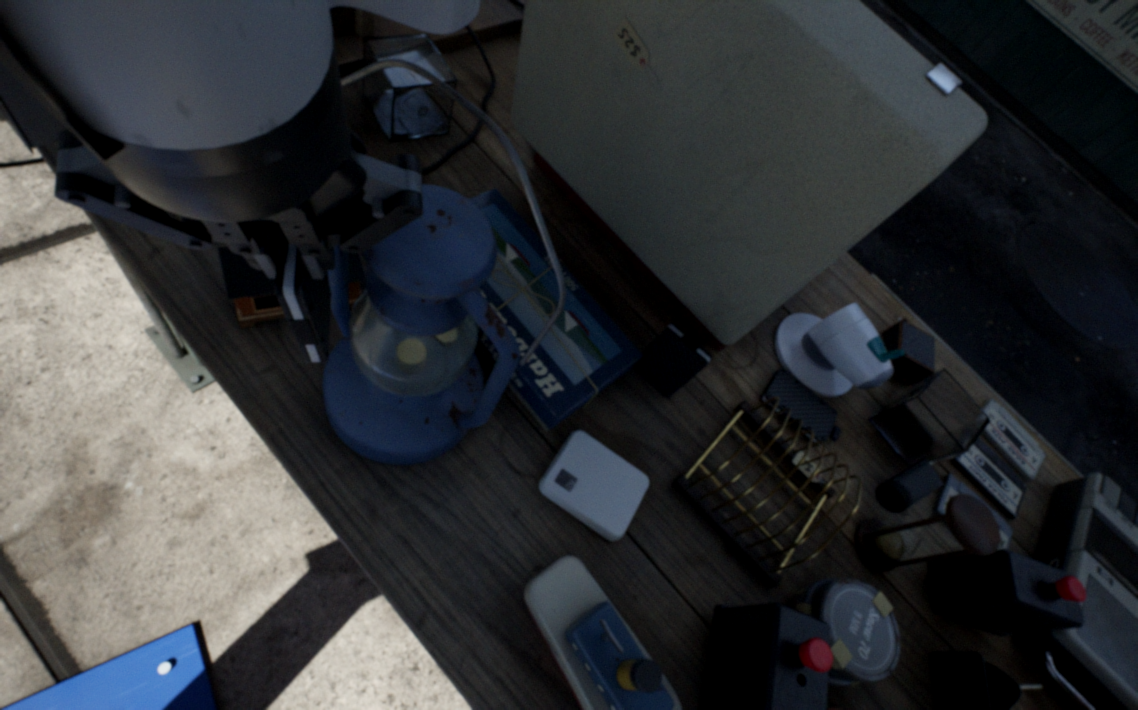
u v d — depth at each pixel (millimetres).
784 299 465
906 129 317
